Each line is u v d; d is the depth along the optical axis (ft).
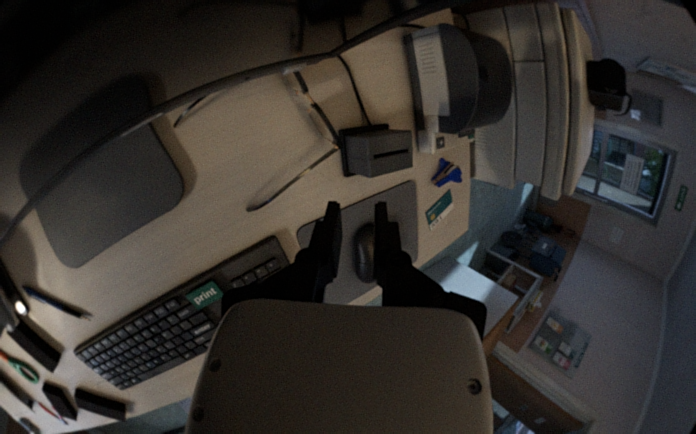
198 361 1.013
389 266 0.329
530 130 1.170
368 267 1.196
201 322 0.916
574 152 0.951
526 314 6.219
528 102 1.084
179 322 0.846
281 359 0.203
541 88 0.952
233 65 0.285
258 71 0.374
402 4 0.191
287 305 0.263
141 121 0.311
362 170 0.925
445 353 0.199
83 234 0.532
